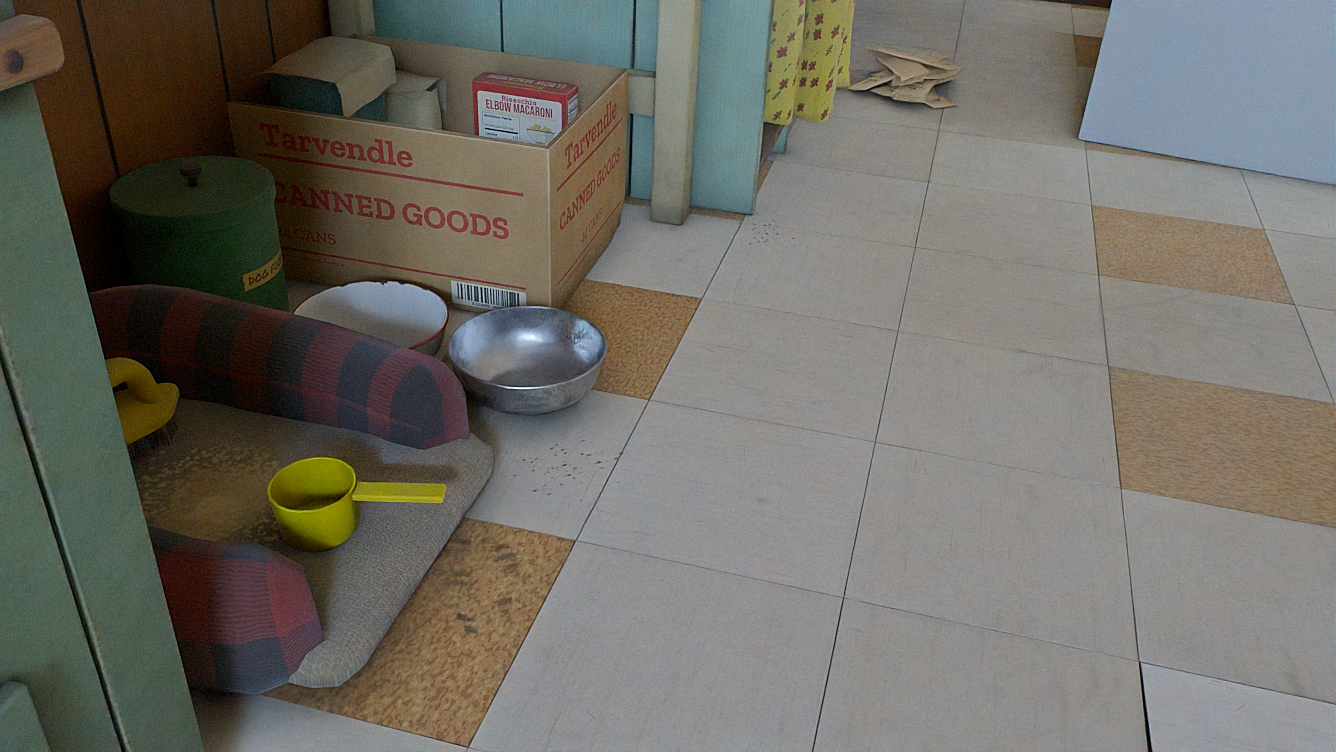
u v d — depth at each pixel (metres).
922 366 1.248
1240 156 1.774
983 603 0.940
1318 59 1.669
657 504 1.029
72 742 0.598
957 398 1.197
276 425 1.023
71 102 1.102
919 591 0.948
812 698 0.847
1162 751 0.813
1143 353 1.293
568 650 0.876
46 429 0.539
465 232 1.247
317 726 0.805
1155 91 1.779
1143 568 0.985
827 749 0.808
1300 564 0.999
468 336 1.181
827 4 1.437
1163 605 0.947
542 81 1.408
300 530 0.866
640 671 0.861
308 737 0.797
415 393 0.981
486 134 1.432
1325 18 1.641
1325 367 1.284
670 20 1.382
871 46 2.253
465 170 1.209
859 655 0.885
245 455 0.984
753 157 1.515
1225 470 1.111
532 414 1.115
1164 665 0.890
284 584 0.780
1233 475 1.104
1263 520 1.048
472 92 1.409
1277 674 0.888
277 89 1.241
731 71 1.464
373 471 0.967
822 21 1.449
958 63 2.184
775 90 1.490
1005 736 0.825
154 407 0.971
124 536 0.609
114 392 1.053
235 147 1.271
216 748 0.786
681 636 0.893
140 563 0.627
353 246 1.297
